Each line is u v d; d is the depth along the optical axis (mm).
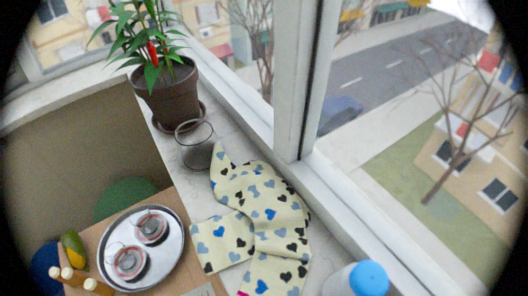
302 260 327
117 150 975
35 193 854
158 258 645
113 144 946
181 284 602
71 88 667
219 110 567
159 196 786
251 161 457
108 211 932
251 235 357
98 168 973
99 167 973
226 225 367
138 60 429
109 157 973
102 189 1053
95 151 916
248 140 497
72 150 853
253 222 354
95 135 875
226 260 329
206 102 589
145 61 429
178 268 630
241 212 382
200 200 404
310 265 330
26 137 712
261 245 330
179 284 602
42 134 745
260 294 304
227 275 323
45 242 1028
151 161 1121
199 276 617
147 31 362
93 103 796
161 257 648
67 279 519
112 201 964
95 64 763
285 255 327
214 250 340
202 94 613
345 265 327
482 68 6974
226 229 361
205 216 384
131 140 986
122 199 971
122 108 874
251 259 337
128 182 1030
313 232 362
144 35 360
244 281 315
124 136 954
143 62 428
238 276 322
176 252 658
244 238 352
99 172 988
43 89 679
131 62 426
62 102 647
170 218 729
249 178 407
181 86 428
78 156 884
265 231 359
